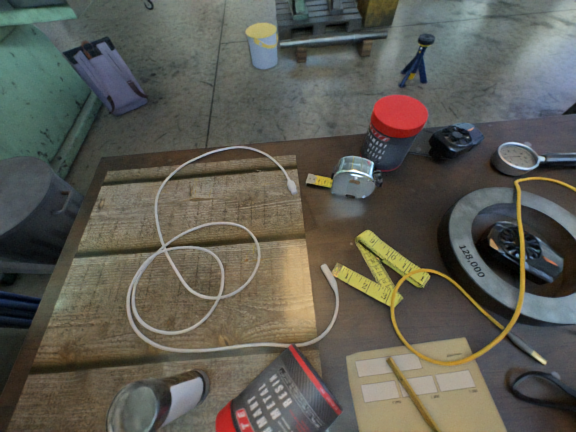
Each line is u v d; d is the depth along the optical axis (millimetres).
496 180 386
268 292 317
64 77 1735
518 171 372
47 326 311
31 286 1254
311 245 348
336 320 297
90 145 1765
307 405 198
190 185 413
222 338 293
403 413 250
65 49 2518
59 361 290
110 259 353
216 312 308
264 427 193
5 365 325
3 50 1360
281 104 1878
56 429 258
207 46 2387
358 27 2271
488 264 321
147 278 335
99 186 425
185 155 451
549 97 1750
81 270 347
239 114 1846
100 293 329
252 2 2841
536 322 266
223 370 276
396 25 2388
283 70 2107
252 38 1932
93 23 2795
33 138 1482
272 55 2064
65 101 1726
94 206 402
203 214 383
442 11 2479
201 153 452
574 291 274
